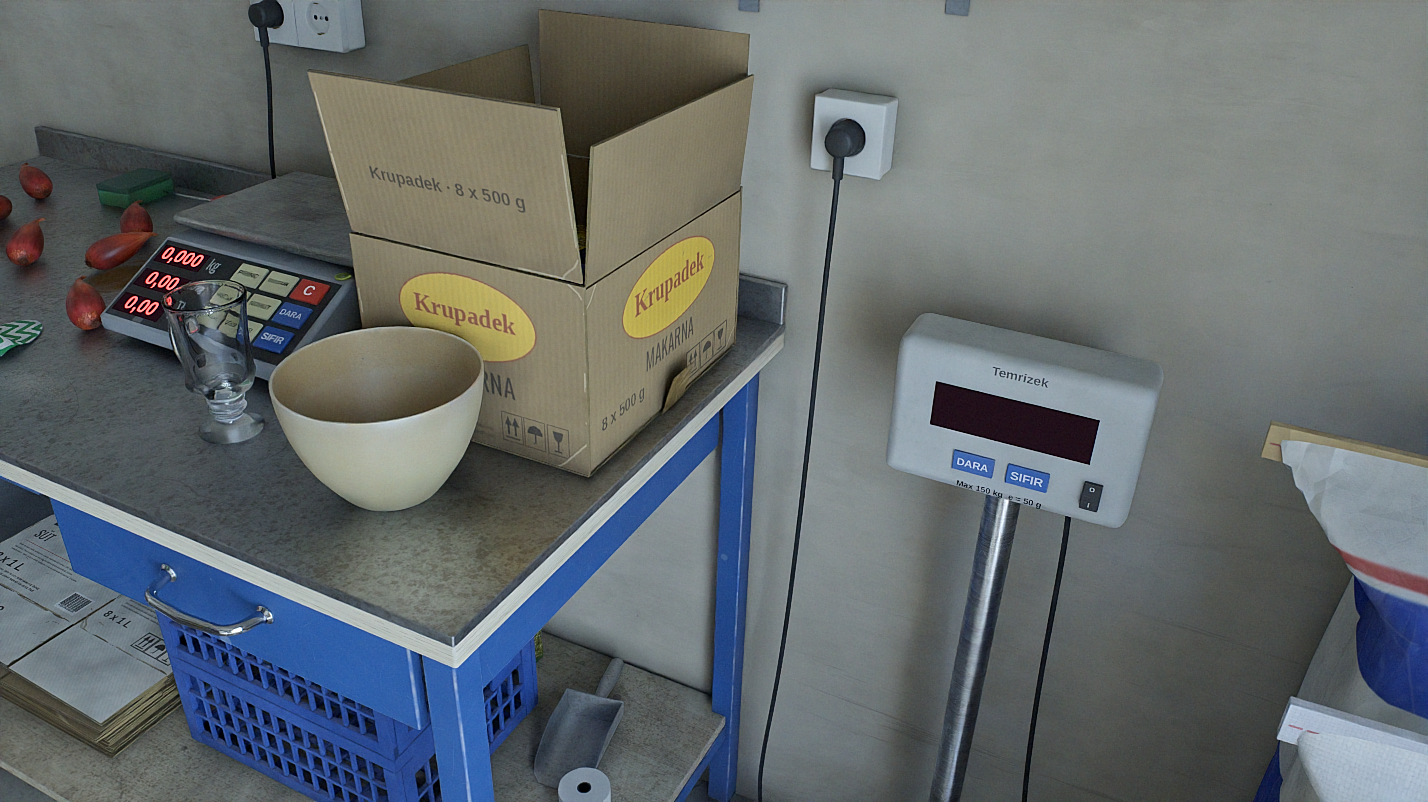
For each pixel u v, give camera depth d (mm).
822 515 1441
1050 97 1088
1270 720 1272
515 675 1701
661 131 963
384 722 1296
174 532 944
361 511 963
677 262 1078
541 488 1004
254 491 985
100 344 1233
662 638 1681
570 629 1771
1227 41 995
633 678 1703
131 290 1244
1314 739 746
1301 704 745
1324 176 1006
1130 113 1060
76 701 1519
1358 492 920
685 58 1144
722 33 1115
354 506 970
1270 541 1180
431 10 1378
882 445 1353
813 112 1208
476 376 986
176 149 1708
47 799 1698
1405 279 1012
